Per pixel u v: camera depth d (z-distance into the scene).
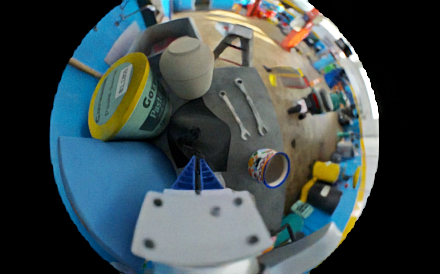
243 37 0.444
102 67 0.106
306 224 0.690
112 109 0.085
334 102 0.687
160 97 0.170
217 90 0.279
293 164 1.292
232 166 0.274
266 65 1.328
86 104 0.084
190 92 0.196
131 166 0.102
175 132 0.192
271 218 0.285
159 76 0.439
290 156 1.286
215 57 0.781
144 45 0.332
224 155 0.269
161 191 0.143
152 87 0.129
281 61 1.413
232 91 0.284
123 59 0.086
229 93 0.283
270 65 1.344
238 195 0.053
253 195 0.278
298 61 1.568
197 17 1.263
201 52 0.118
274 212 0.287
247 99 0.281
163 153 0.241
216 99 0.277
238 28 0.469
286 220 0.885
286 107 1.318
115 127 0.085
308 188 1.176
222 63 1.221
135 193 0.080
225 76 0.285
